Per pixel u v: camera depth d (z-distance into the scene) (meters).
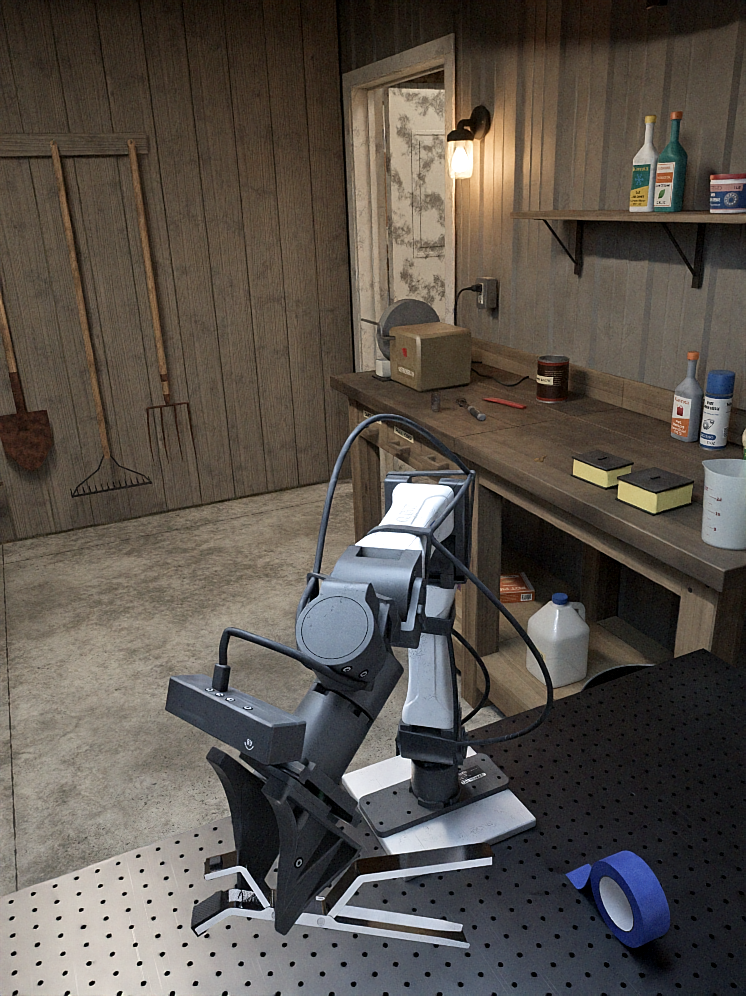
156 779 2.283
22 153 3.382
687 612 1.572
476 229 3.029
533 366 2.815
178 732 2.480
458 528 0.856
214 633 3.036
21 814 2.172
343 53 3.825
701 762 1.118
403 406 2.551
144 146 3.572
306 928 0.890
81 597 3.355
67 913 0.921
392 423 2.700
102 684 2.744
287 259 4.049
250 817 0.589
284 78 3.767
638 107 2.203
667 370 2.286
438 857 0.588
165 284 3.836
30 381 3.718
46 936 0.893
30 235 3.526
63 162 3.490
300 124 3.865
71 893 0.947
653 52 2.121
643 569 1.674
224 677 0.548
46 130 3.425
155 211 3.713
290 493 4.428
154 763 2.348
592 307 2.509
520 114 2.678
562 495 1.799
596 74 2.326
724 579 1.407
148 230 3.726
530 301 2.823
